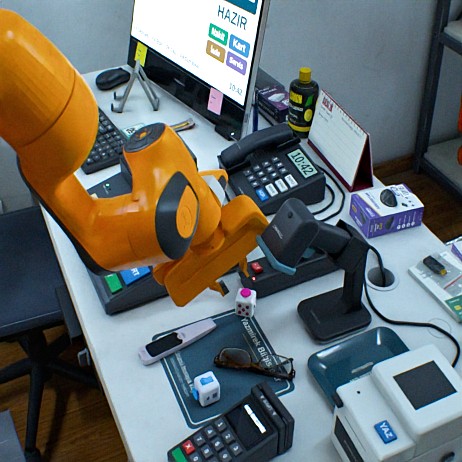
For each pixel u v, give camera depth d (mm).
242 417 971
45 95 696
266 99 1747
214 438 955
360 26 2496
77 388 2034
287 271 1033
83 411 1968
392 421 887
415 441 862
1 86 665
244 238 1099
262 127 1708
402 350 1122
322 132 1584
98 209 945
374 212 1358
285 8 2313
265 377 1089
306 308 1189
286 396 1061
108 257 938
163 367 1102
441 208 2775
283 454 978
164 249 903
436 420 865
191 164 982
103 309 1204
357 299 1171
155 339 1150
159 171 924
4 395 2003
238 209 1083
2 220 1876
